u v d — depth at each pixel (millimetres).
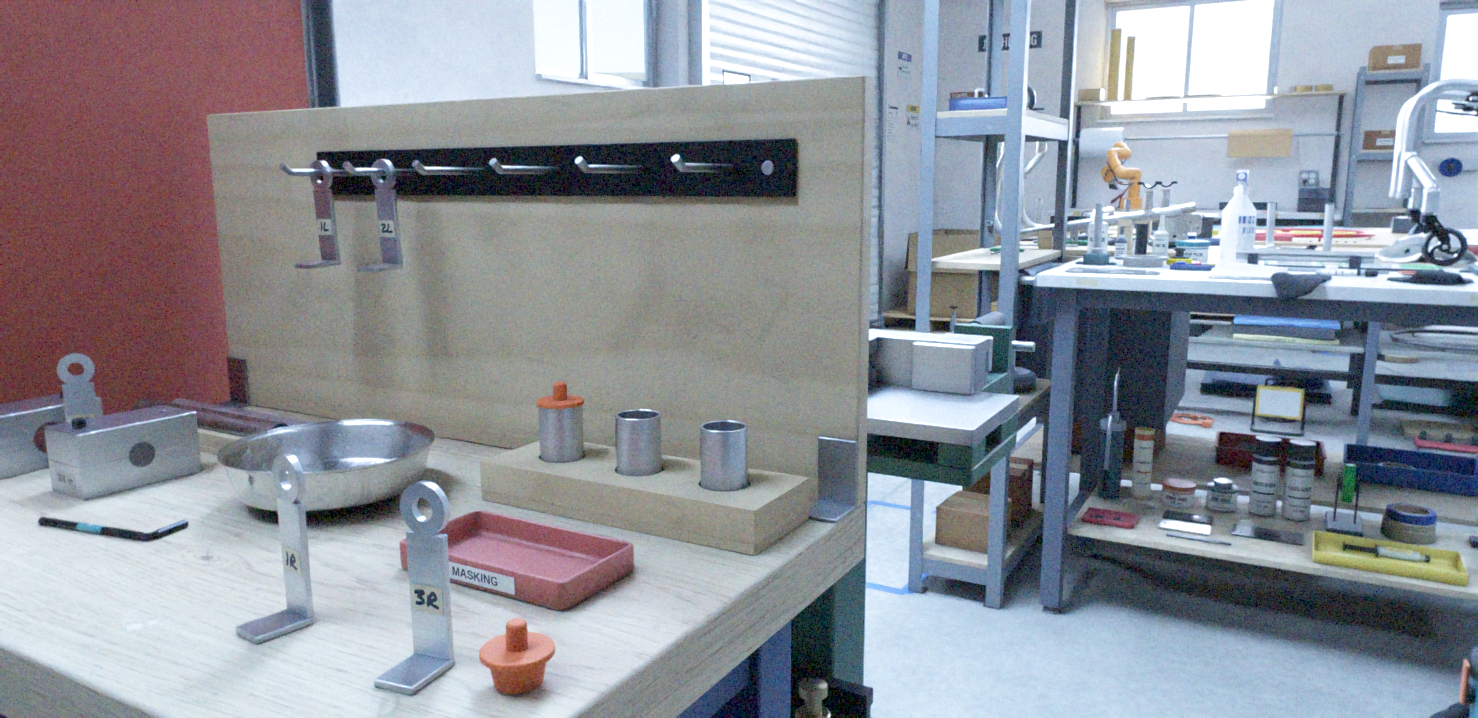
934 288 7422
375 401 955
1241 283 2249
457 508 719
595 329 807
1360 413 4210
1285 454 3085
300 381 1007
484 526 658
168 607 554
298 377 1007
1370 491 2906
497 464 724
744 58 5550
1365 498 2843
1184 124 7379
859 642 1065
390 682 461
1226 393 5275
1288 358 6319
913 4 7816
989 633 2522
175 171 1039
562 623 531
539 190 809
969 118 2502
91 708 473
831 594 993
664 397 783
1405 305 2144
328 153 928
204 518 700
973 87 8109
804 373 718
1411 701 2181
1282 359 6286
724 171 706
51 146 935
